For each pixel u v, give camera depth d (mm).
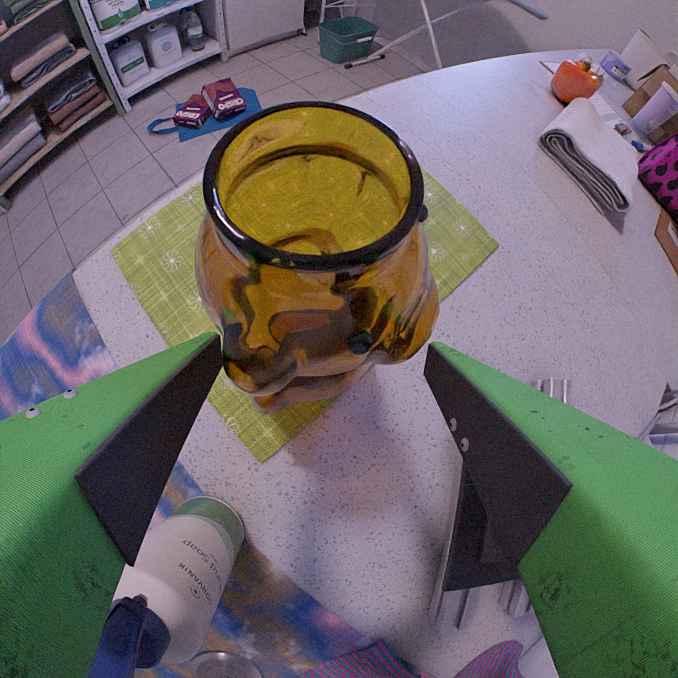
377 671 179
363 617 205
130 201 1182
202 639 86
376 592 212
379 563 218
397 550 222
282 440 229
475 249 288
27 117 864
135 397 53
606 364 289
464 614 187
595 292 307
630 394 288
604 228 338
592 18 663
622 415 280
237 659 174
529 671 177
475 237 291
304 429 235
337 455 234
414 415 248
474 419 70
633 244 346
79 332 220
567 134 302
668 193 362
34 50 609
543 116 377
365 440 239
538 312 286
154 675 156
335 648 193
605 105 453
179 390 69
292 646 189
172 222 253
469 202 302
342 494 228
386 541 223
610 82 531
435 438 246
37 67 680
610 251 330
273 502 220
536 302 289
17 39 553
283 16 1343
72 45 749
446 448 246
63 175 1162
